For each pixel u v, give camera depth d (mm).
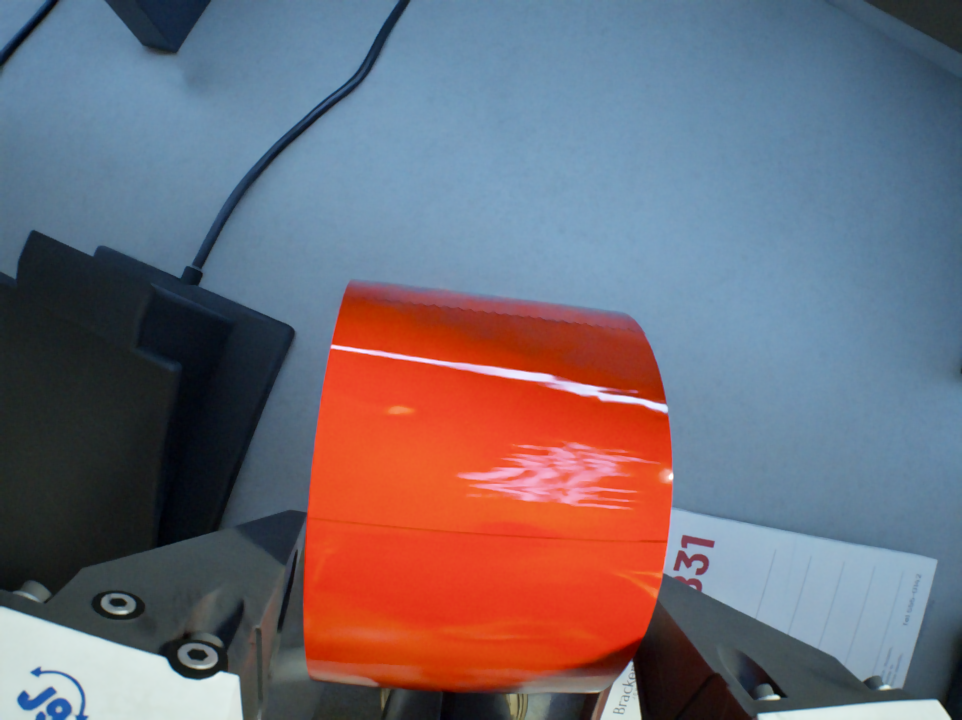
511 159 261
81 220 260
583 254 257
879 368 251
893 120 265
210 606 89
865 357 252
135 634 73
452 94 264
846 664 219
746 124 263
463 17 269
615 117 263
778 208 259
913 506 244
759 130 263
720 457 248
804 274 256
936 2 66
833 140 263
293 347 253
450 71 266
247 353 241
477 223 258
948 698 234
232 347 241
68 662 63
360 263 256
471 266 256
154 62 268
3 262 258
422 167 261
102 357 177
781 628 221
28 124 266
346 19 269
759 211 259
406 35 268
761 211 259
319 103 261
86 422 185
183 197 260
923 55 269
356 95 265
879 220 259
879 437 248
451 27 268
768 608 222
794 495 246
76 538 203
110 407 182
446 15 269
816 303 254
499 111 263
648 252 257
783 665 97
